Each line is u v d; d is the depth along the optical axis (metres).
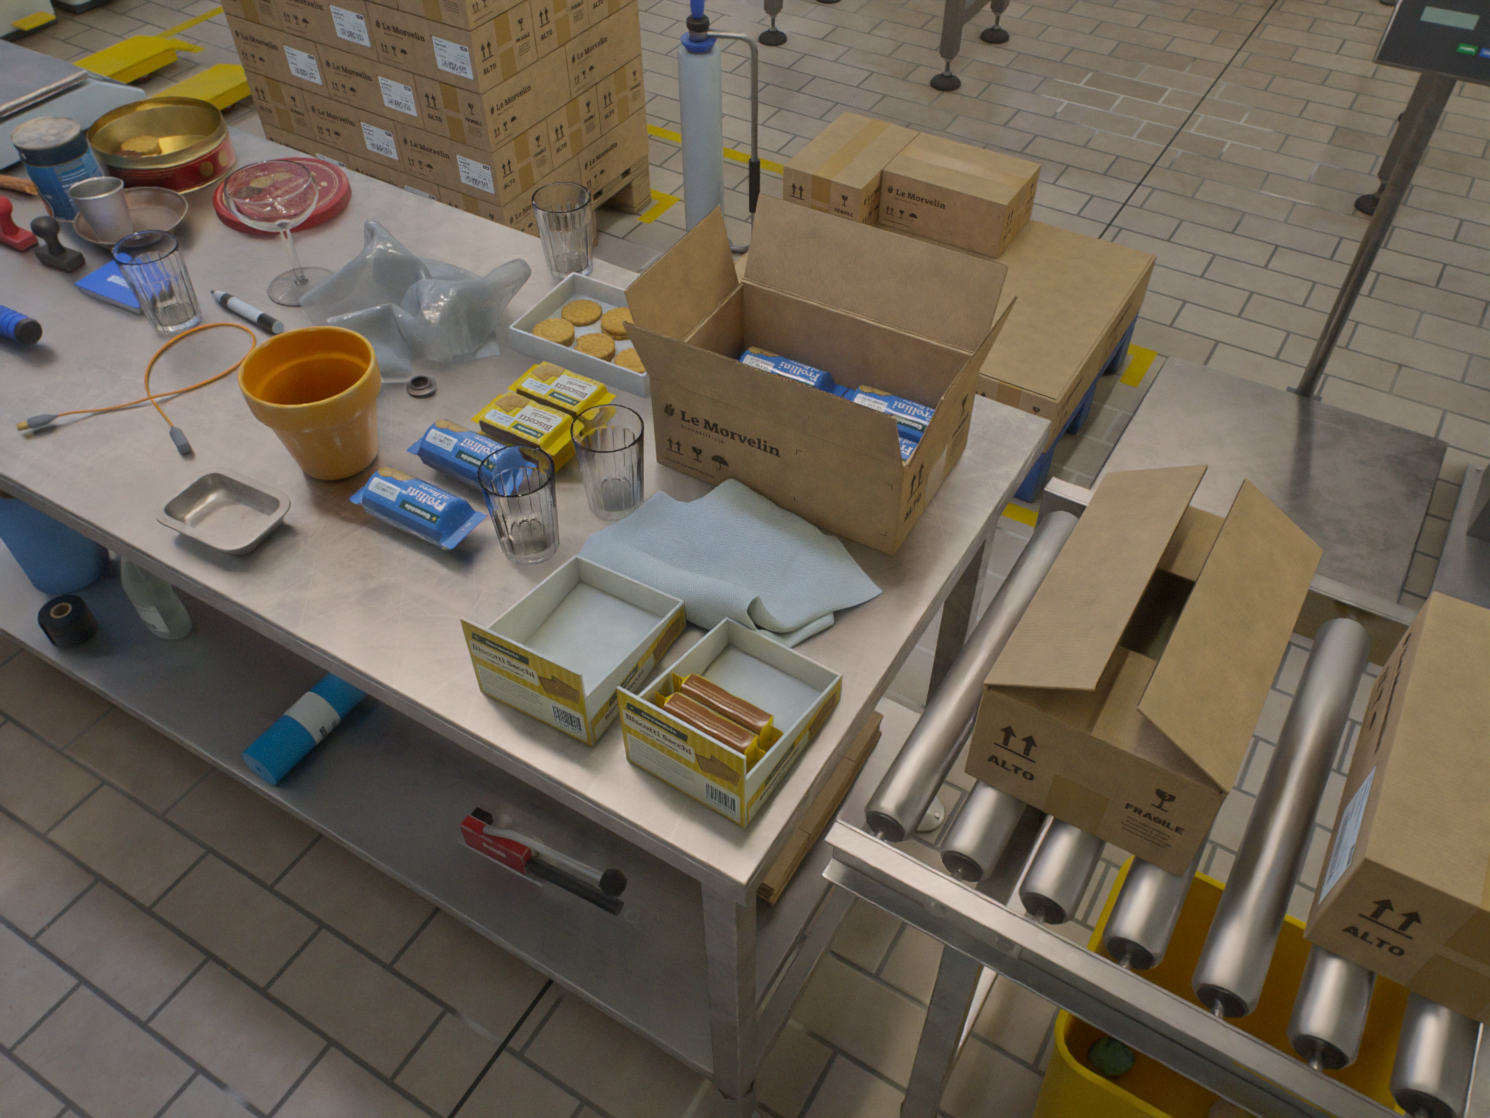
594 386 1.364
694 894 1.653
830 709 1.102
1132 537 1.041
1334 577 2.257
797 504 1.270
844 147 2.727
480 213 2.864
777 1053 1.741
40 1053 1.751
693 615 1.162
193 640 1.969
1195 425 2.559
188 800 2.037
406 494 1.233
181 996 1.806
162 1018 1.783
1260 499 1.063
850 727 1.101
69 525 1.331
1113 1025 0.986
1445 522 2.481
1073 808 1.016
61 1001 1.803
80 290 1.575
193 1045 1.756
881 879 1.069
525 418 1.326
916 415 1.309
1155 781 0.936
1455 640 1.002
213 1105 1.698
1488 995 0.892
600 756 1.077
